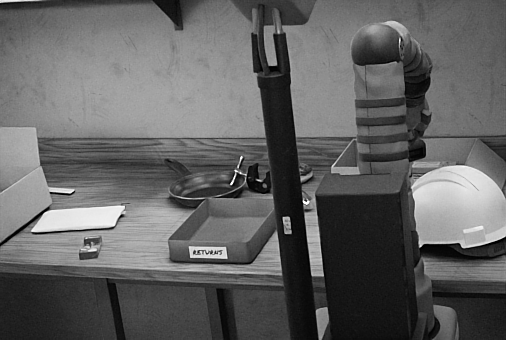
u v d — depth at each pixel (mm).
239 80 3008
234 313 3227
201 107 3064
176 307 3283
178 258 2446
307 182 2877
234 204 2664
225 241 2403
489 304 2976
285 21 1837
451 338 2002
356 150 2925
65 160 3239
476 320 3000
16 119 3262
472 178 2324
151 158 3148
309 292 1917
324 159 2986
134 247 2562
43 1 3127
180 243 2434
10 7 3166
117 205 2852
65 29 3129
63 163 3244
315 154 2990
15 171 2883
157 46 3055
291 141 1849
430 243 2320
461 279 2216
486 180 2335
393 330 1751
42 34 3157
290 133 1846
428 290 1993
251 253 2403
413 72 2199
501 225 2302
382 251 1719
